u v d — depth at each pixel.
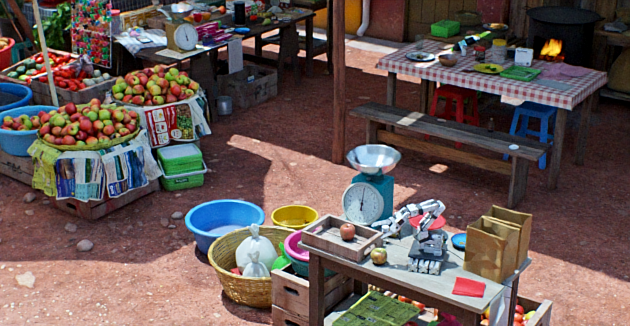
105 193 5.729
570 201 6.036
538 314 4.285
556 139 6.044
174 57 6.769
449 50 6.831
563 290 4.972
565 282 5.053
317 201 6.020
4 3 7.862
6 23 7.867
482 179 6.368
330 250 3.899
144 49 6.998
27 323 4.647
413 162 6.650
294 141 7.032
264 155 6.760
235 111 7.672
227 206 5.560
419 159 6.699
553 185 6.184
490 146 5.814
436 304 3.697
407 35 9.712
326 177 6.389
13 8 7.766
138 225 5.683
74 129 5.468
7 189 6.181
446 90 6.863
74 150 5.472
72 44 7.577
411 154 6.795
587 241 5.510
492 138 5.936
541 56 7.820
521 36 8.549
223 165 6.586
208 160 6.667
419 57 6.599
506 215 3.854
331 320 4.265
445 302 3.664
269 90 7.916
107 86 6.901
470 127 6.125
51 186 5.529
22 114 6.698
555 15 7.787
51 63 7.389
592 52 8.181
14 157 6.191
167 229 5.633
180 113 6.173
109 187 5.556
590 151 6.865
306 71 8.561
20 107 6.467
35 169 5.611
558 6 8.072
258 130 7.252
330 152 6.822
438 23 7.253
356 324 4.159
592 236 5.568
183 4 6.958
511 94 6.065
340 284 4.480
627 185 6.281
